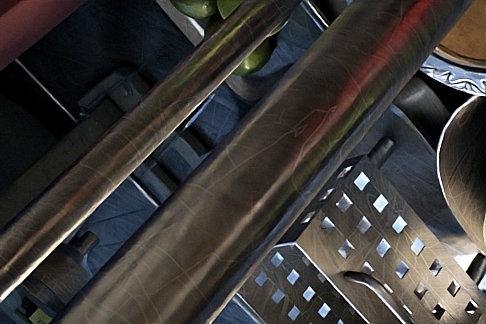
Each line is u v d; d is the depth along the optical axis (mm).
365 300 501
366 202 513
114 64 733
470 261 597
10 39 564
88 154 344
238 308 1032
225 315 1090
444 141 404
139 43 674
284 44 543
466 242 582
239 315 1051
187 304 130
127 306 125
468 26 326
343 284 494
